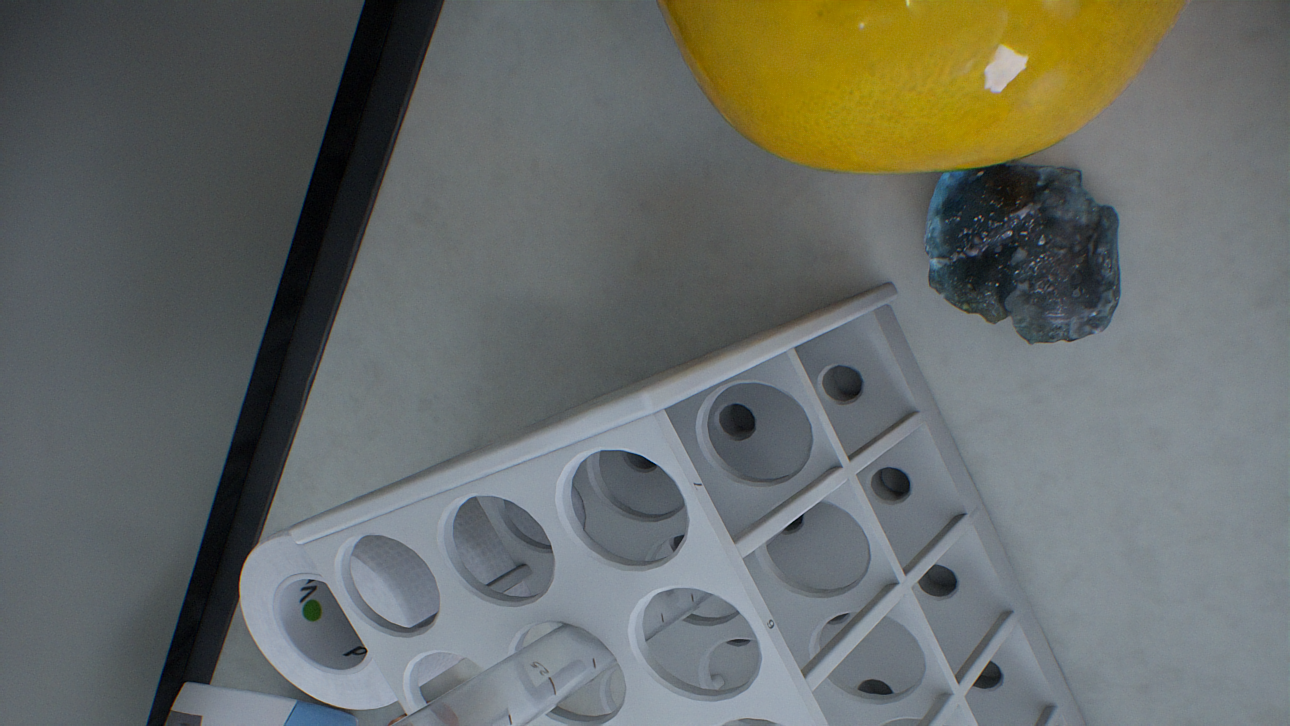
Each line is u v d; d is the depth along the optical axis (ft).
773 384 0.670
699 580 0.573
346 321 1.006
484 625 0.647
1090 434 0.781
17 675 1.045
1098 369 0.761
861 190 0.776
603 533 0.766
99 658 1.133
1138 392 0.756
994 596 0.811
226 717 1.097
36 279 0.756
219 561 1.217
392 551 0.791
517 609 0.632
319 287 1.007
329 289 1.003
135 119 0.731
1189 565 0.790
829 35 0.530
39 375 0.816
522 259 0.907
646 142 0.824
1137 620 0.822
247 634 1.244
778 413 0.820
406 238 0.944
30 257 0.740
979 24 0.513
